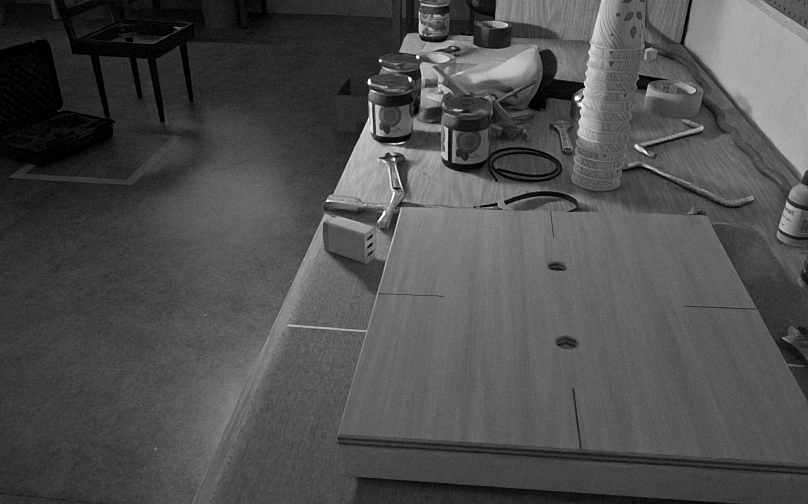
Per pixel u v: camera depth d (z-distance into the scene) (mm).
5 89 3388
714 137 1334
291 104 4039
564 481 588
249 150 3458
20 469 1736
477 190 1124
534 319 728
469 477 599
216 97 4127
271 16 5908
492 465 589
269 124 3764
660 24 1917
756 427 587
